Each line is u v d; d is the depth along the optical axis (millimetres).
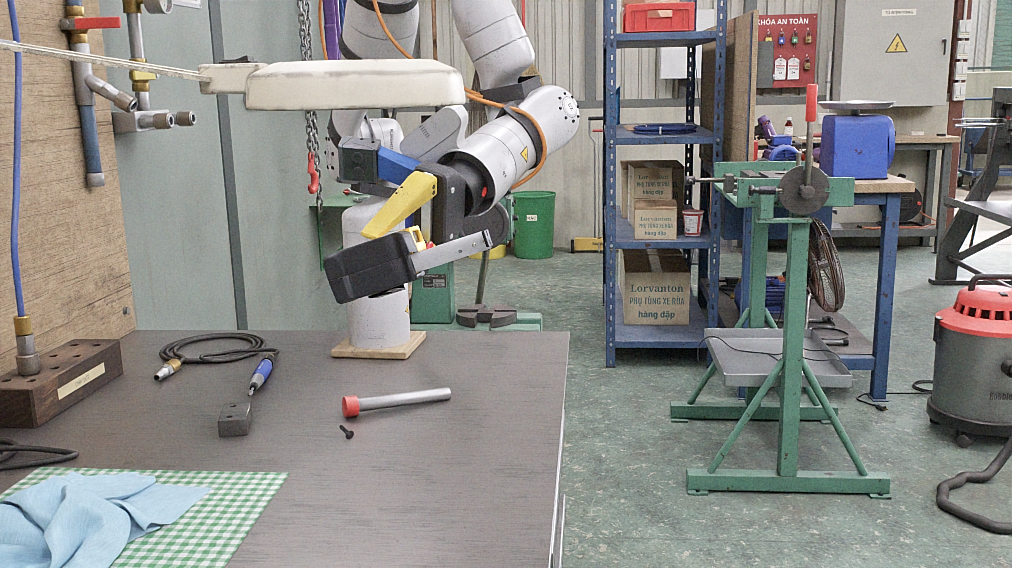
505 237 1744
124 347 1415
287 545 799
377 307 1322
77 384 1171
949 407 3096
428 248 796
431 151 939
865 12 6087
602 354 4196
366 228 799
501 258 6472
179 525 838
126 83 1536
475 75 6552
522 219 6350
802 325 2648
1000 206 4972
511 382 1212
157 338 1461
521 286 5594
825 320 3985
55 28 1288
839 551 2433
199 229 1821
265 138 2190
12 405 1081
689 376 3864
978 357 2988
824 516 2626
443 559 770
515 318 1846
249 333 1478
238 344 1417
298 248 2435
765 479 2763
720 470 2809
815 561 2387
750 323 3271
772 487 2767
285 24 2334
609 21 3684
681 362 4054
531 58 1034
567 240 6835
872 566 2356
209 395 1188
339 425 1074
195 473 949
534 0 6582
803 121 6488
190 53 1781
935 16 6053
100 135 1406
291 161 2379
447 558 771
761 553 2432
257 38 2138
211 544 802
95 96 1392
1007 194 9109
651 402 3569
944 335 3087
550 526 822
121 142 1519
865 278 5598
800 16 6324
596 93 6679
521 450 990
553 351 1344
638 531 2564
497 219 1740
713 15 6244
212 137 1884
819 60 6483
